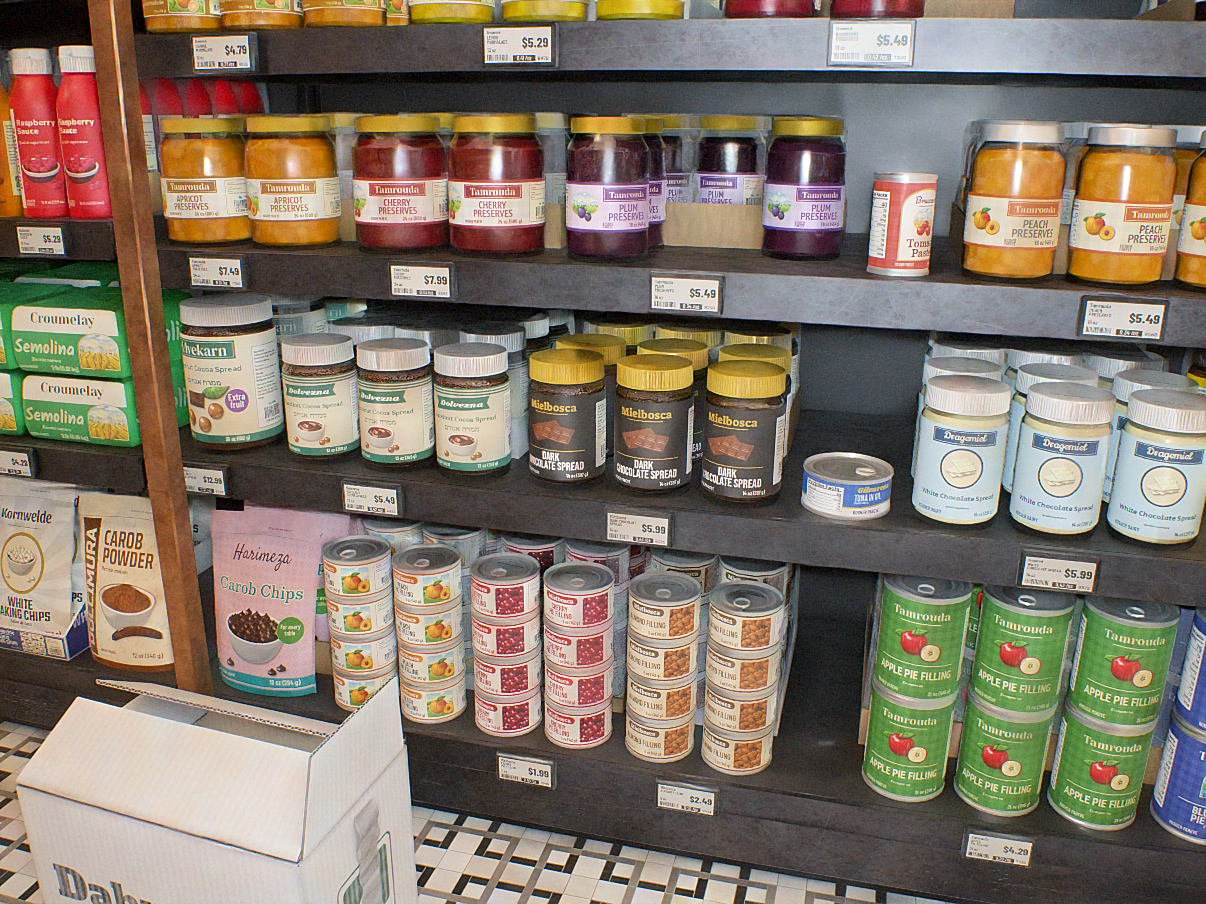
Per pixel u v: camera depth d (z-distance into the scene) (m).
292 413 1.075
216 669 1.259
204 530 1.570
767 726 1.059
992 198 0.839
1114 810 0.969
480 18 0.920
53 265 1.419
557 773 1.104
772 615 1.015
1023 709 0.961
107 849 0.862
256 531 1.203
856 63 0.797
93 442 1.161
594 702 1.095
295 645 1.189
